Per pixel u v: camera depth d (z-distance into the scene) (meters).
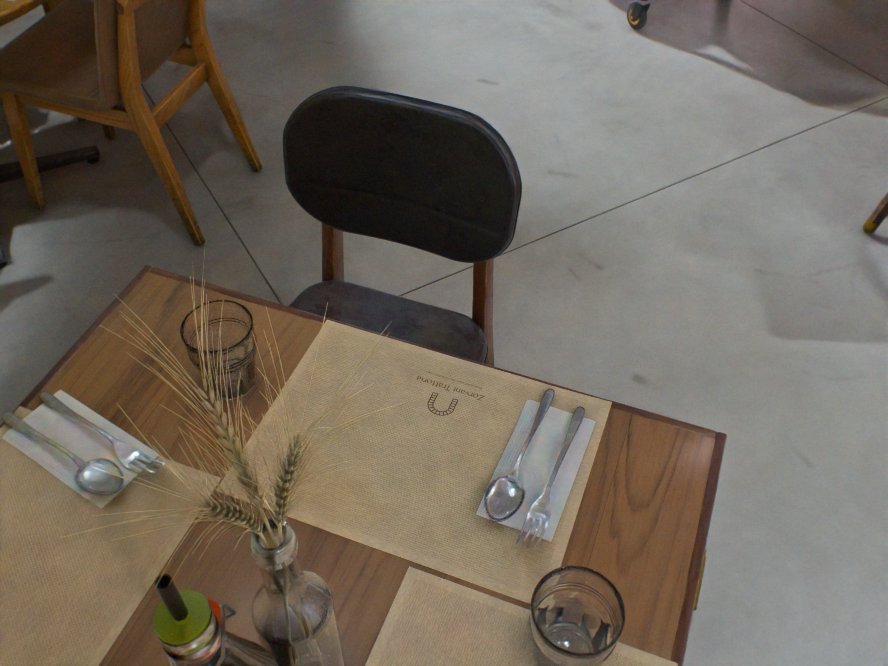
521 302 2.238
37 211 2.493
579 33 3.195
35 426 0.968
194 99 2.894
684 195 2.540
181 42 2.285
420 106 1.356
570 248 2.381
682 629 0.810
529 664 0.788
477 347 1.517
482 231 1.406
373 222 1.501
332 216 1.514
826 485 1.858
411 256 2.360
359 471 0.930
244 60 3.066
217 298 1.111
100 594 0.834
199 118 2.817
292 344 1.057
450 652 0.795
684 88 2.937
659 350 2.124
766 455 1.912
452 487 0.916
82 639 0.804
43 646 0.800
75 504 0.903
